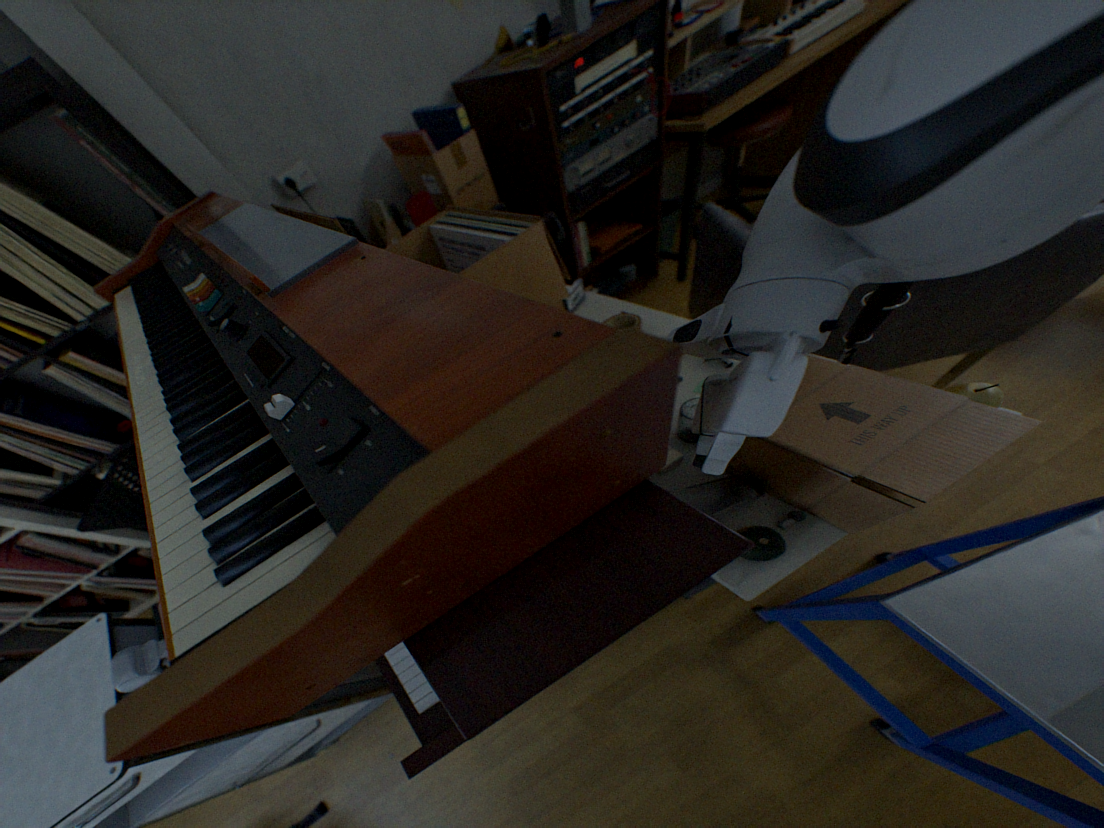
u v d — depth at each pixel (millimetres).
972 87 136
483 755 1160
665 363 172
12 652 1760
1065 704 410
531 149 1324
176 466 356
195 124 1127
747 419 247
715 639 1126
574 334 200
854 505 473
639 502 294
